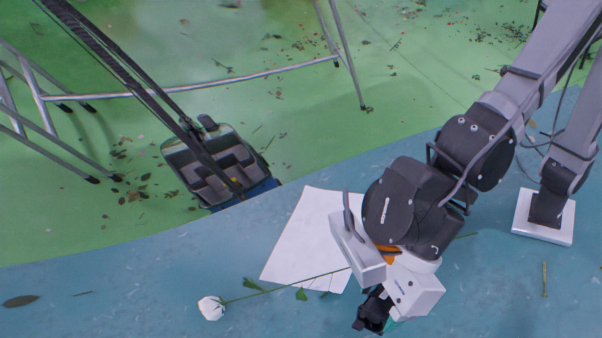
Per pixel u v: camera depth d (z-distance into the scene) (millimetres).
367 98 1932
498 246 601
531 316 553
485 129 222
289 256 591
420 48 2136
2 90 1538
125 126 1790
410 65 2065
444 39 2177
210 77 1971
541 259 593
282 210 633
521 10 2304
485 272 581
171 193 1634
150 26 2089
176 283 572
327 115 1870
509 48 2147
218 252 597
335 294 564
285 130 1821
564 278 580
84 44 1988
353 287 569
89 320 543
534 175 670
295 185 658
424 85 1984
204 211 1594
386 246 267
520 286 572
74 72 1905
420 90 1964
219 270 582
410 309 303
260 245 602
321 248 597
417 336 538
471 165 226
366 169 673
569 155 443
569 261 593
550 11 213
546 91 227
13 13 2023
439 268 583
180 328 539
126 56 1222
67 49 1962
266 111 1881
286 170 1699
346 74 2022
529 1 2340
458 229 283
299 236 608
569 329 545
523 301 562
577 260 594
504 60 2097
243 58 2048
